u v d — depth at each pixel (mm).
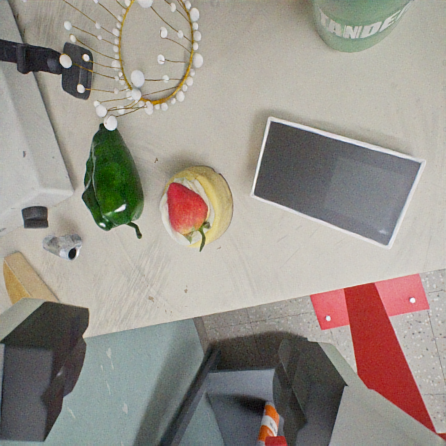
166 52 282
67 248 353
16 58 275
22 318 51
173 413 1095
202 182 252
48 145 341
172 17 272
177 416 1112
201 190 247
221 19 253
